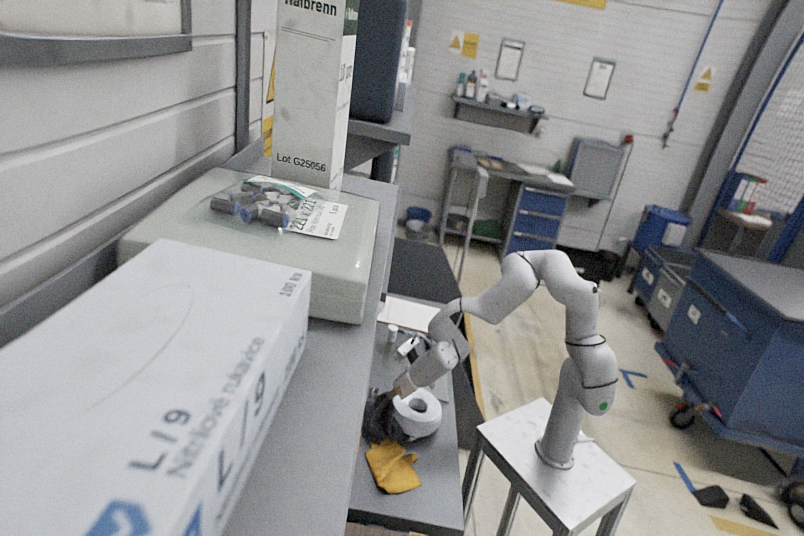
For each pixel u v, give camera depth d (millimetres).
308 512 287
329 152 648
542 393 3412
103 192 453
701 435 3375
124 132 471
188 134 604
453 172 4856
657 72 4938
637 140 5184
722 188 5099
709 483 2999
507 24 4834
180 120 578
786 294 3428
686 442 3278
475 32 4872
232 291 342
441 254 3632
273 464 311
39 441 217
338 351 421
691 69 4918
